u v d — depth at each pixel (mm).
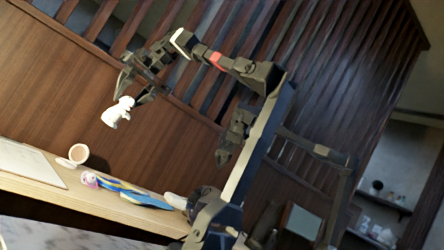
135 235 1404
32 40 1039
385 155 4302
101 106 1206
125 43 1225
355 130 2301
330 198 2236
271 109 577
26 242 505
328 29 1899
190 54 767
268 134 587
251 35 1607
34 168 818
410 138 4189
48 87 1092
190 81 1423
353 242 4068
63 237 581
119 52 1219
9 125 1050
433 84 3191
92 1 6324
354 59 2188
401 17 2348
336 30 1977
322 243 933
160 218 996
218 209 532
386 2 2227
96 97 1189
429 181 3379
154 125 1349
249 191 1767
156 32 1301
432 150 3957
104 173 1266
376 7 2136
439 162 3398
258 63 604
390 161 4224
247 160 561
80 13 6244
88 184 921
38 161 899
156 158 1386
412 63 2593
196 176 1532
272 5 1611
